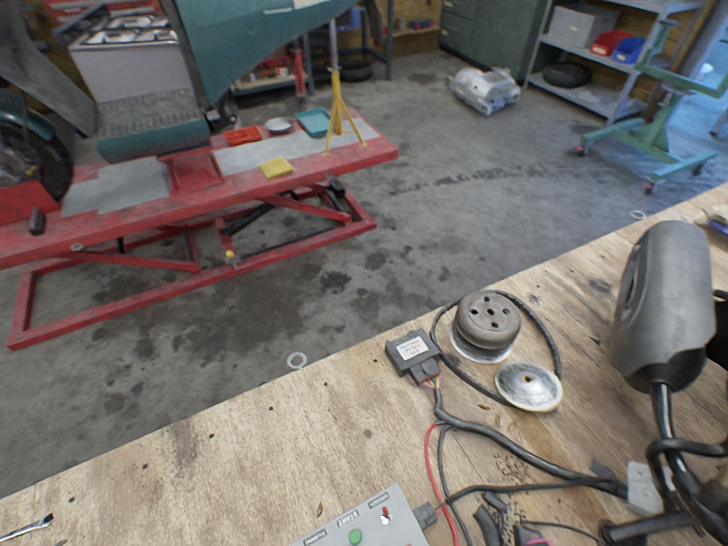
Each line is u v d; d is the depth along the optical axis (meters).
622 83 3.228
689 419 0.597
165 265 1.855
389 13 3.397
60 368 1.621
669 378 0.481
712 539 0.490
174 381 1.572
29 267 1.975
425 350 0.661
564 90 3.307
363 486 0.538
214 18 1.280
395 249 2.107
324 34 3.532
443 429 0.582
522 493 0.529
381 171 2.664
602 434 0.583
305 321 1.774
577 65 3.421
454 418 0.585
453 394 0.631
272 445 0.579
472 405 0.618
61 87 1.330
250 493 0.534
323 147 1.906
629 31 3.046
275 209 2.376
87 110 1.437
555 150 2.830
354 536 0.450
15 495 0.536
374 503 0.478
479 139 2.964
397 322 1.763
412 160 2.760
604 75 3.339
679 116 3.190
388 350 0.663
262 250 2.029
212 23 1.286
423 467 0.554
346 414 0.610
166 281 1.964
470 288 1.901
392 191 2.493
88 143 3.009
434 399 0.626
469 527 0.502
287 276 1.976
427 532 0.499
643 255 0.612
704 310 0.496
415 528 0.459
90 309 1.842
